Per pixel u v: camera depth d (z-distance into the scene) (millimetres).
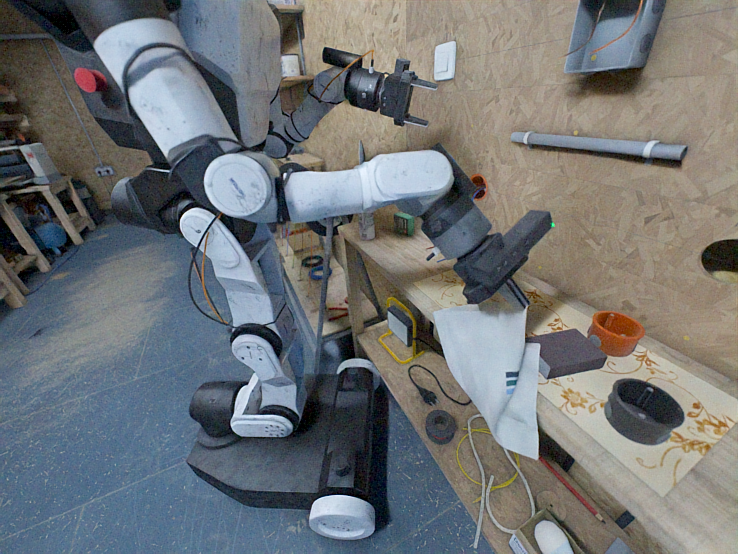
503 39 615
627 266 522
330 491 879
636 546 642
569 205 586
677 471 334
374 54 1075
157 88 319
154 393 1445
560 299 626
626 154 478
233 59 432
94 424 1314
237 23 417
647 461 346
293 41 1887
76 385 1514
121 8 288
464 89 745
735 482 322
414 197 408
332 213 434
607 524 679
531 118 608
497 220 766
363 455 954
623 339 459
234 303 743
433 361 1138
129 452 1195
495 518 704
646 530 709
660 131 433
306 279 1497
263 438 1044
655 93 426
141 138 500
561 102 547
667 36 398
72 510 1023
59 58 3569
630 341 458
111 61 307
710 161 395
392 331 1206
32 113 3670
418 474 1067
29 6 290
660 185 450
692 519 297
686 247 442
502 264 365
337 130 1614
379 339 1244
